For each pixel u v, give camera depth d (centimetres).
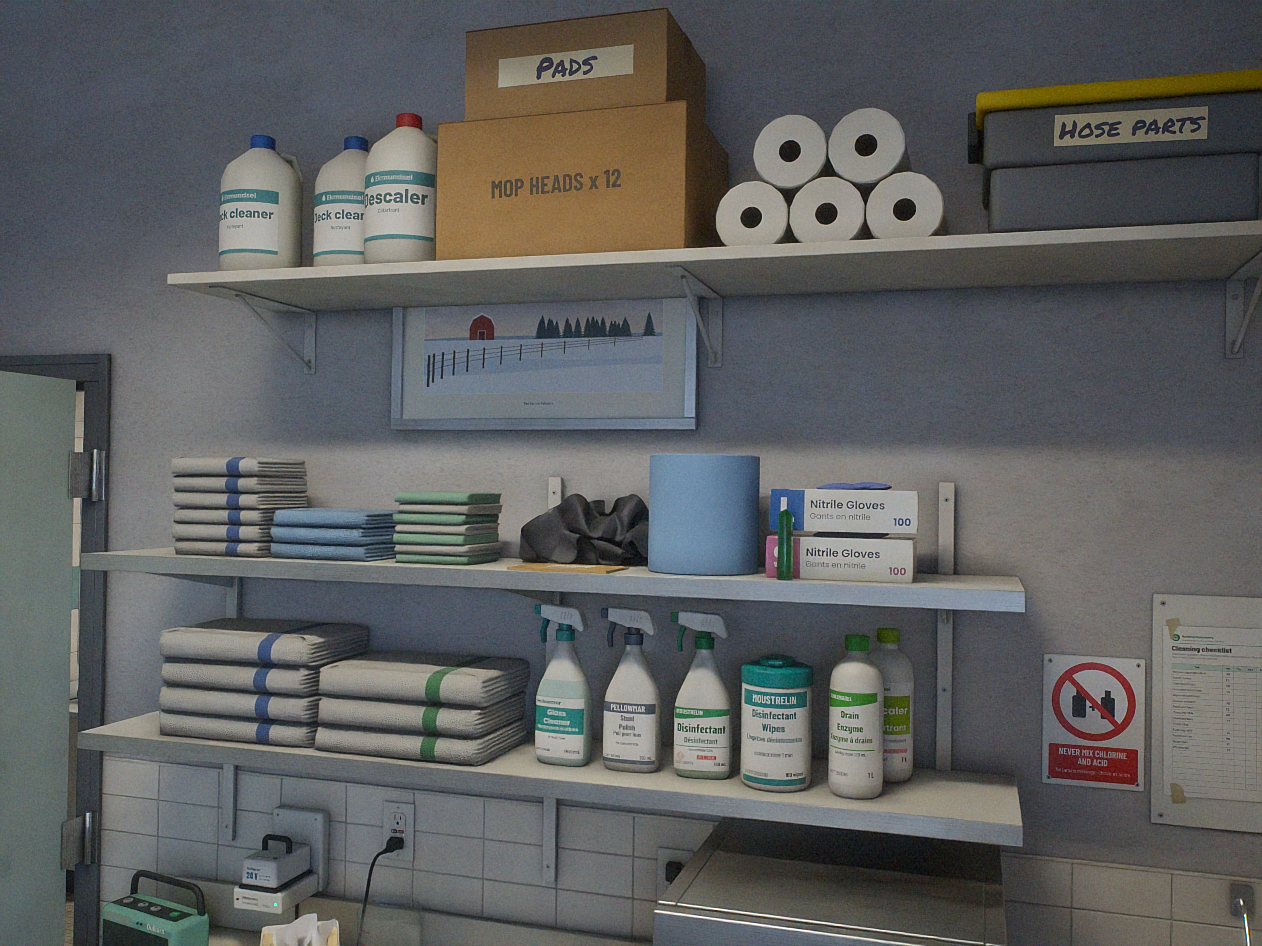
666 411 209.4
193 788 239.9
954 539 194.6
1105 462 187.6
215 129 241.0
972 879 167.7
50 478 235.1
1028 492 191.1
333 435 231.4
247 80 238.8
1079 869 187.6
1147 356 185.9
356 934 225.4
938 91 196.5
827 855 177.6
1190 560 183.6
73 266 251.8
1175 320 184.7
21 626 228.1
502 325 219.5
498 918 218.6
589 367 214.0
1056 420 190.0
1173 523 184.4
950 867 172.9
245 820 235.9
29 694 230.3
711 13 208.8
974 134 172.3
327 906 227.4
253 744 204.0
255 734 203.3
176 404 243.0
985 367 193.5
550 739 192.0
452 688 191.3
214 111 241.2
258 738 203.2
